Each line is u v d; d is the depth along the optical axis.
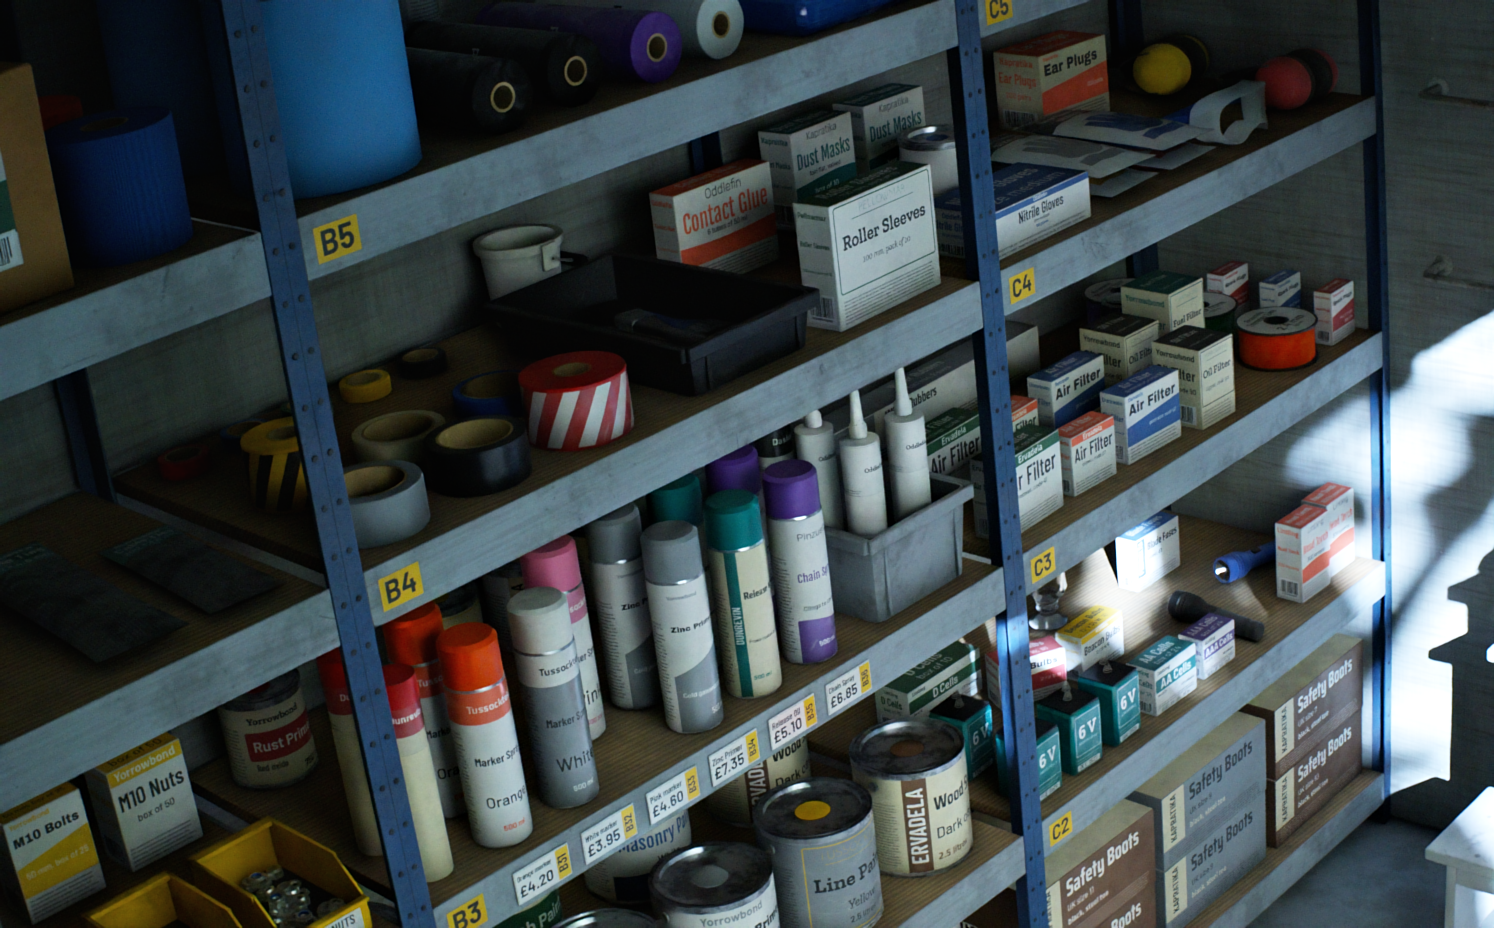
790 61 2.470
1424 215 3.452
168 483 2.448
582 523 2.365
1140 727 3.287
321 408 2.095
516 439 2.323
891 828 2.975
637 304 2.814
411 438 2.422
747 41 2.539
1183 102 3.493
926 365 3.417
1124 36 3.728
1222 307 3.559
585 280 2.800
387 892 2.358
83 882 2.377
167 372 2.537
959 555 2.886
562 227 2.936
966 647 3.443
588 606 2.930
